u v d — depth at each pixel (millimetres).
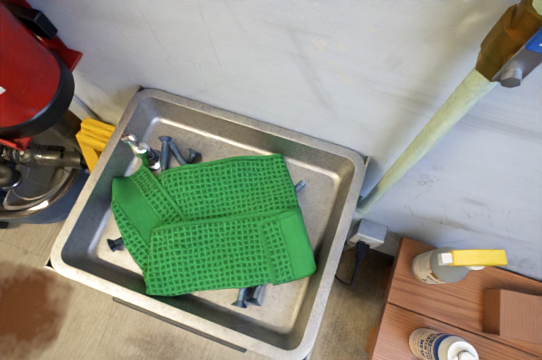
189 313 485
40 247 1359
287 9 330
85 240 551
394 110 422
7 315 1287
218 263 521
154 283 498
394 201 714
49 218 1233
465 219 672
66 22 493
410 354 817
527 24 217
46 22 495
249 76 462
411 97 388
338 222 522
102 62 574
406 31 306
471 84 284
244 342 473
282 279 521
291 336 505
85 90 728
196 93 563
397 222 841
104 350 1246
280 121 555
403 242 894
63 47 560
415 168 545
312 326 477
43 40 561
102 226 570
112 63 565
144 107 598
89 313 1284
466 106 308
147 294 500
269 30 366
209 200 555
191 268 514
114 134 568
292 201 549
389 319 840
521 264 814
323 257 523
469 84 287
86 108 827
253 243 533
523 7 216
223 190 559
